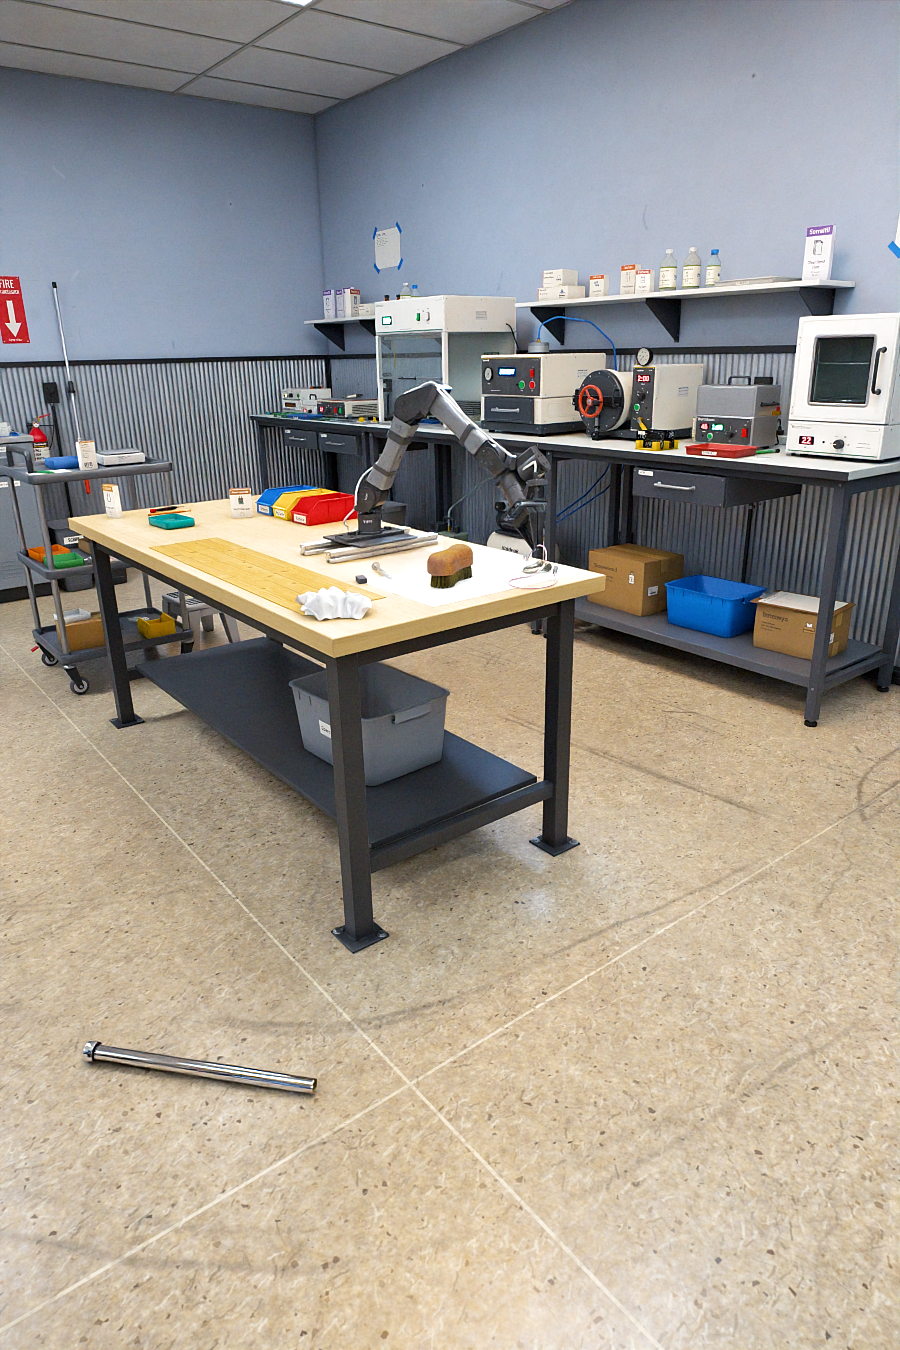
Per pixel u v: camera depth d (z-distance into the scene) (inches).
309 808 101.75
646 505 166.78
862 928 78.75
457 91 182.01
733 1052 65.16
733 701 130.12
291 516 112.60
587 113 157.51
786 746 115.09
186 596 159.21
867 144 121.44
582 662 147.65
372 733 85.50
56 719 128.40
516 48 166.94
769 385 128.53
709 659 147.89
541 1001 70.75
